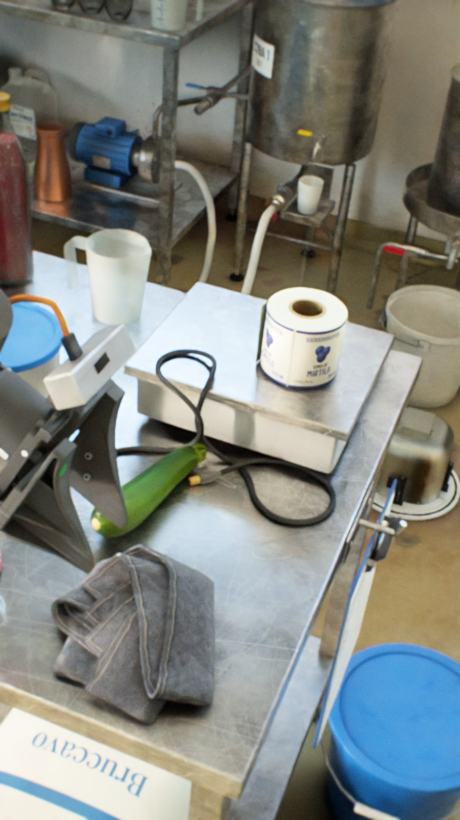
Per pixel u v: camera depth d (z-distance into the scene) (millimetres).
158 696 914
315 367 1185
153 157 3230
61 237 3474
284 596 1058
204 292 1372
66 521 727
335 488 1204
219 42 3360
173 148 2890
